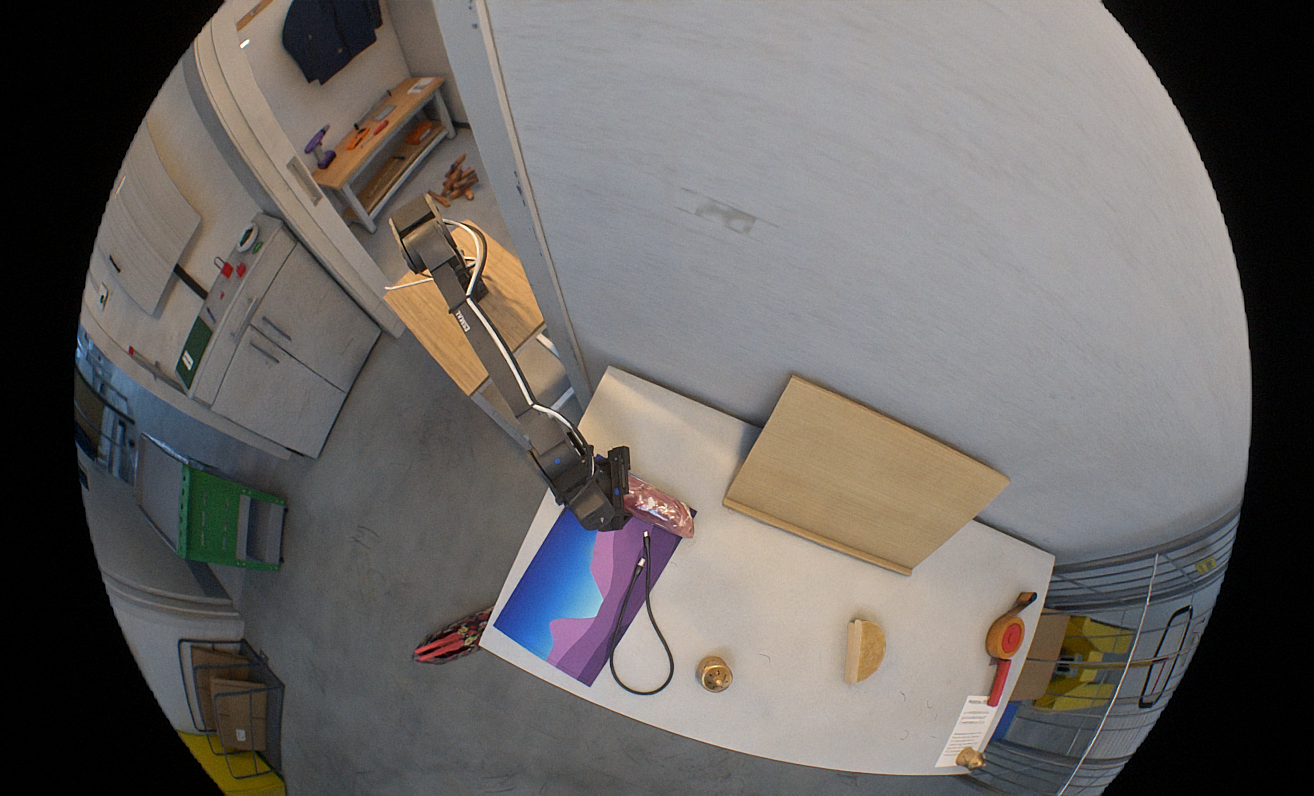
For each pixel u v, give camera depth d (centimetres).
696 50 29.5
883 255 41.8
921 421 67.4
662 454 93.5
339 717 129.6
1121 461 43.7
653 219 52.9
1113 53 7.2
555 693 144.8
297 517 158.9
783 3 22.5
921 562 87.0
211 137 63.1
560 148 46.7
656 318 76.0
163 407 169.0
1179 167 8.5
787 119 32.7
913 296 44.7
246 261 97.5
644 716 76.6
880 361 58.7
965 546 87.9
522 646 80.4
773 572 86.6
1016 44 15.0
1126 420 37.0
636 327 82.2
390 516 162.8
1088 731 114.5
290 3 74.2
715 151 39.5
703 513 90.1
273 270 107.6
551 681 78.3
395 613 150.3
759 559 87.4
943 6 16.3
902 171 31.8
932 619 82.7
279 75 105.9
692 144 39.7
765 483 83.6
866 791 128.3
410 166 209.8
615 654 80.8
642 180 47.2
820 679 79.3
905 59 22.3
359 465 168.5
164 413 167.8
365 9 121.1
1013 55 16.1
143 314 61.4
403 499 165.3
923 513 74.6
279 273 111.0
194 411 100.4
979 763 60.9
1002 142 23.4
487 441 174.2
